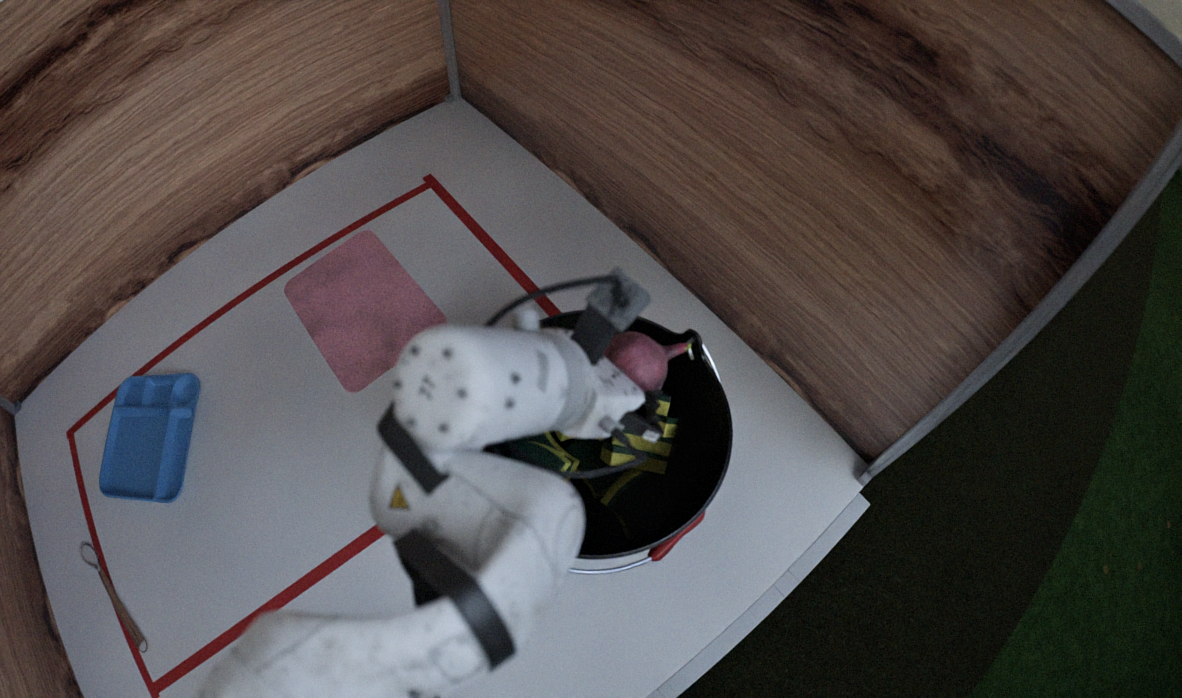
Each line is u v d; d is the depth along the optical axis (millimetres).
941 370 686
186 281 1088
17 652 497
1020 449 1814
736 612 813
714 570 846
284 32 927
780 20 574
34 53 511
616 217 1153
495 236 1151
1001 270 527
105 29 612
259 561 811
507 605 275
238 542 823
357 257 1117
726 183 838
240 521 842
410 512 331
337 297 1068
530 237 1151
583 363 445
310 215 1179
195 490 860
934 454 1807
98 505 816
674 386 846
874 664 1458
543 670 764
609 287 451
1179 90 237
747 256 901
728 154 796
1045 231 451
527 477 330
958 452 1811
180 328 1026
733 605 818
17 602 580
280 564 813
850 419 912
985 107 436
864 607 1553
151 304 1056
